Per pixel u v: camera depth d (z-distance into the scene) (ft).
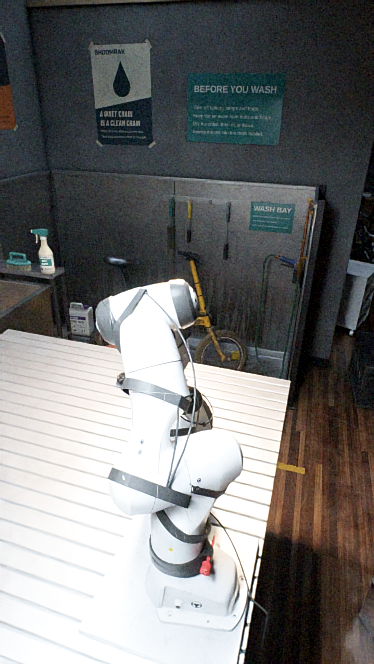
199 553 2.751
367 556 6.386
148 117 9.463
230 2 8.100
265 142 9.017
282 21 8.005
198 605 2.803
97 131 9.926
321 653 5.241
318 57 8.098
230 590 2.806
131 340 2.507
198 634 2.749
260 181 9.405
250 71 8.517
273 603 5.758
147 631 2.759
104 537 3.401
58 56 9.424
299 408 9.492
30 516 3.561
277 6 7.925
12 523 3.543
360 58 7.924
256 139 9.040
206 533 2.699
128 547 3.279
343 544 6.554
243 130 9.033
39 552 3.285
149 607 2.891
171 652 2.656
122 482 2.298
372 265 12.548
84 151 10.236
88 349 5.997
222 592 2.767
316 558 6.343
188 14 8.379
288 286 10.249
